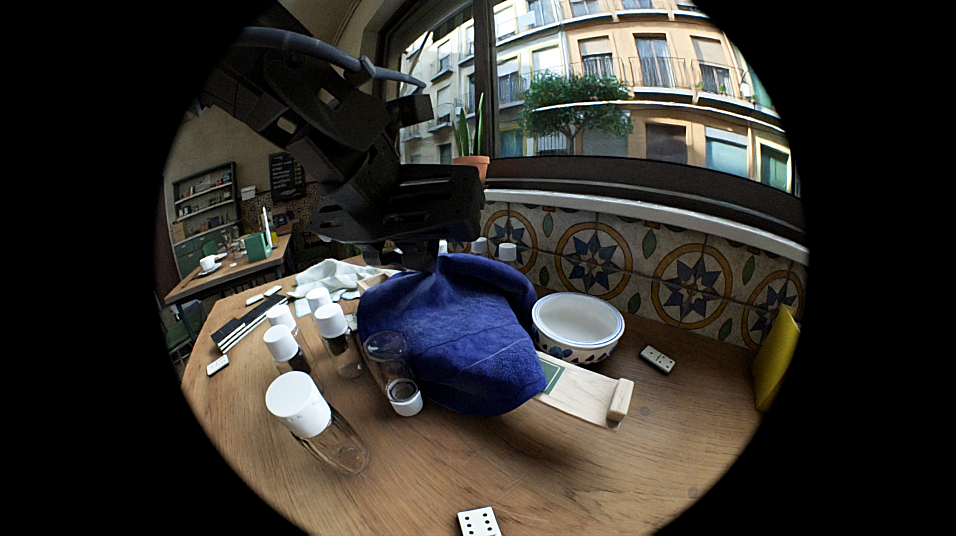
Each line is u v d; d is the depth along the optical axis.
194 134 0.828
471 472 0.115
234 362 0.158
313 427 0.076
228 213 1.715
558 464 0.115
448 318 0.221
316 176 0.098
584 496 0.081
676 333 0.235
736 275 0.183
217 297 1.430
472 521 0.070
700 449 0.071
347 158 0.096
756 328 0.148
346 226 0.133
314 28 0.974
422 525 0.066
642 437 0.115
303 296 0.356
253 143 1.774
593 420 0.115
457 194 0.121
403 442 0.137
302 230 2.767
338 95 0.066
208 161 1.223
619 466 0.097
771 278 0.126
